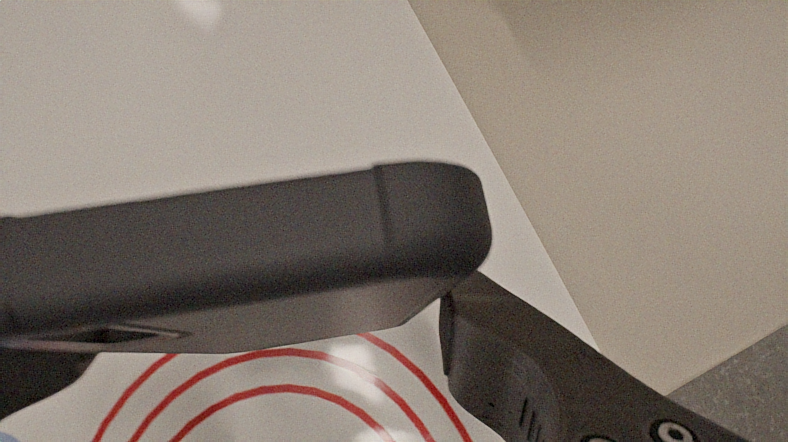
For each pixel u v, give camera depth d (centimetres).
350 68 24.5
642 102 24.9
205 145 23.1
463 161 23.5
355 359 20.9
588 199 23.4
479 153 23.7
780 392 98.4
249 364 20.6
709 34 26.3
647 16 26.3
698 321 22.1
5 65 23.6
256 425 20.0
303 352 20.9
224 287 6.0
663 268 22.7
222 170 22.8
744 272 22.9
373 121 23.8
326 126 23.6
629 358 21.6
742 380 98.6
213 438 19.8
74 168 22.5
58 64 23.8
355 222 6.2
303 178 6.3
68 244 5.9
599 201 23.4
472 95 24.5
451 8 25.8
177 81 23.8
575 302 22.1
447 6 25.8
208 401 20.2
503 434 9.8
